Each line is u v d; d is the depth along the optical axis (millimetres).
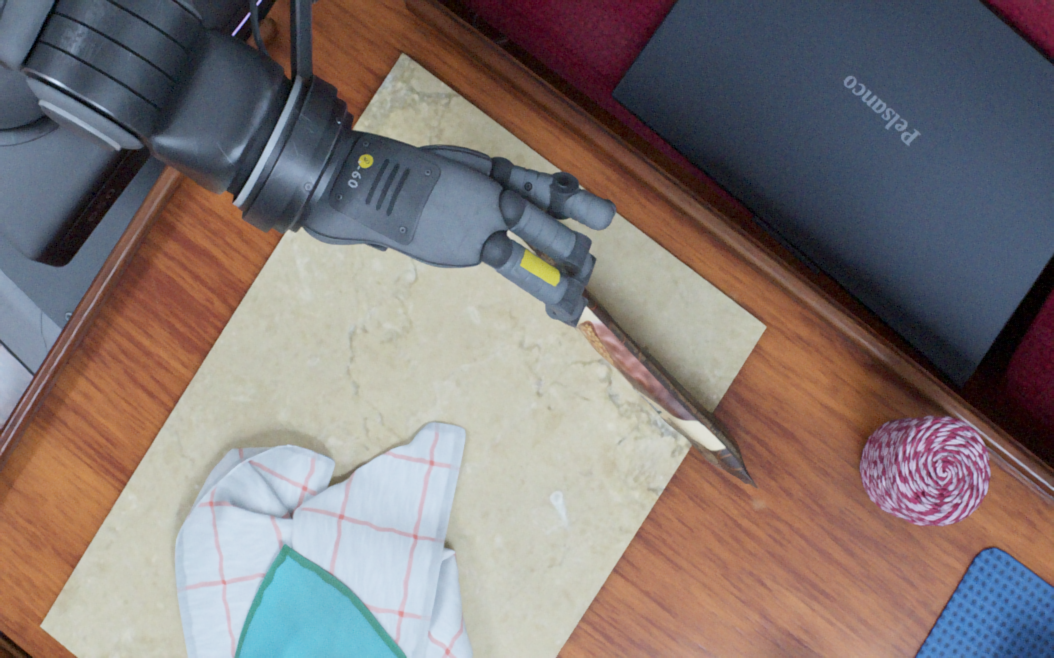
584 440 890
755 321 893
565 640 885
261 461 886
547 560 887
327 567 867
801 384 896
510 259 717
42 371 879
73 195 1121
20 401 881
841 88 1178
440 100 899
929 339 1181
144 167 1394
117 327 896
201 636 884
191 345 896
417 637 868
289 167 693
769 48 1180
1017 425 1362
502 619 886
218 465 878
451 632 869
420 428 891
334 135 702
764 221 1185
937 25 1173
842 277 1183
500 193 722
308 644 862
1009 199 1175
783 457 894
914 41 1174
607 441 890
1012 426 1383
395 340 893
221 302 897
